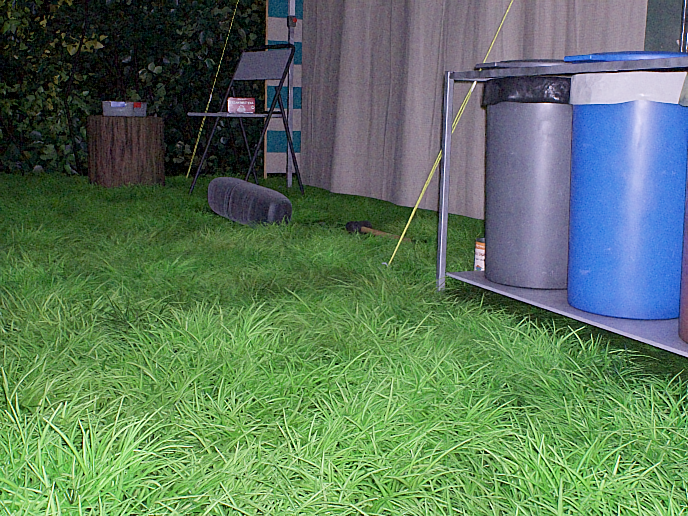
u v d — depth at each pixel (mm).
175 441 1088
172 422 1139
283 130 5411
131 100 5423
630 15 2383
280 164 5432
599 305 1697
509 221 1955
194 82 5692
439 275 2139
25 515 817
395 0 3675
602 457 1063
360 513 869
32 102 5495
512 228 1952
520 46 2919
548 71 1714
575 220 1737
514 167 1926
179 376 1340
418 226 3209
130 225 2981
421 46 3420
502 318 1772
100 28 5587
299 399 1278
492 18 2998
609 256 1669
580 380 1345
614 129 1625
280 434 1128
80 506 867
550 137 1882
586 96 1660
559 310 1743
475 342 1598
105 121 4573
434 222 3295
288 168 4868
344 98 4021
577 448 1056
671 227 1634
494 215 1993
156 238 2787
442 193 2108
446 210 2116
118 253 2477
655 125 1594
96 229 3000
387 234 2879
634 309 1666
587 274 1712
